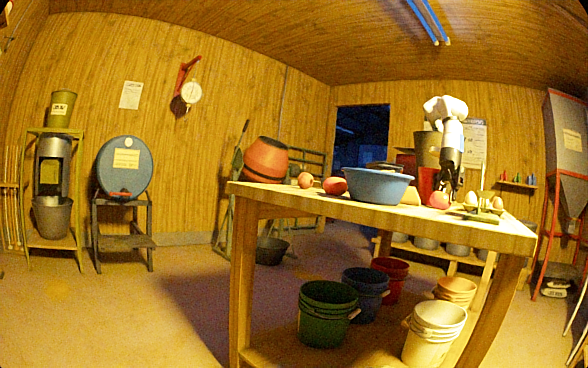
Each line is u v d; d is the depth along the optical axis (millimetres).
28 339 344
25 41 579
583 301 579
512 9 842
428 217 431
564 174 1241
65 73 1414
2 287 430
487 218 410
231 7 1962
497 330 304
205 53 2562
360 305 1157
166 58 2246
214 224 2987
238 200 851
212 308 1514
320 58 3094
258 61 3100
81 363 546
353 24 2120
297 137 3777
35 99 1182
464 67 2297
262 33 2530
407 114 3262
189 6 1861
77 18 1245
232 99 2935
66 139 1309
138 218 2309
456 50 2004
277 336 1017
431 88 2988
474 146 2591
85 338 742
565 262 1419
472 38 1642
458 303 1001
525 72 1631
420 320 786
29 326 444
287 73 3477
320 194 730
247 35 2587
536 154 1936
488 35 1444
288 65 3428
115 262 1792
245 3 1898
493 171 2423
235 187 830
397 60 2712
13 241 1033
